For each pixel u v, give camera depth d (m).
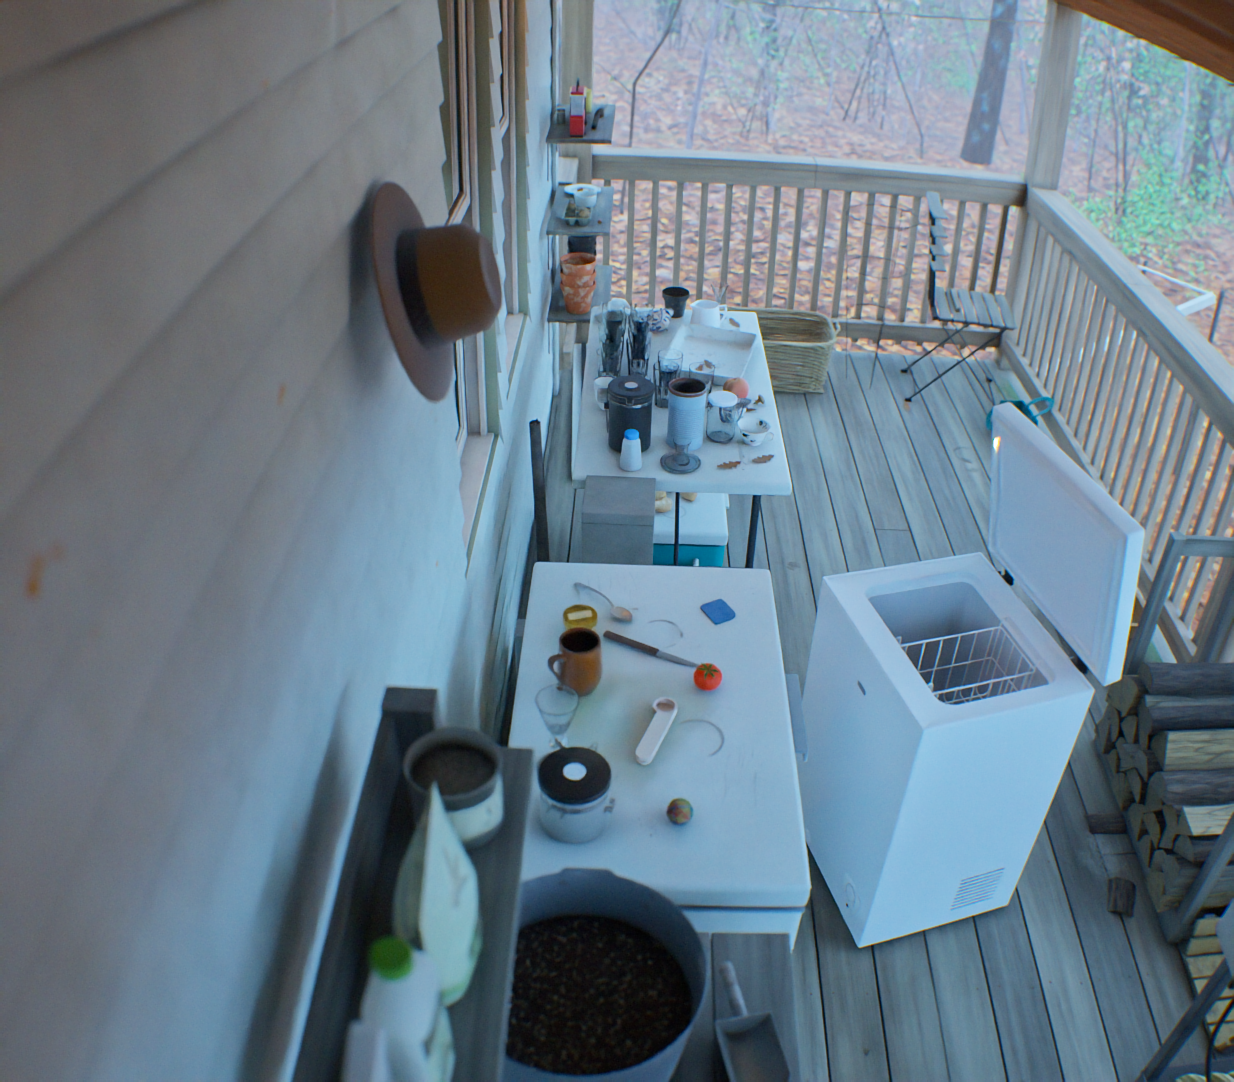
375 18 1.363
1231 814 2.536
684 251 8.355
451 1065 1.056
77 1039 0.647
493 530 2.997
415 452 1.881
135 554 0.788
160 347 0.814
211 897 0.942
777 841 1.893
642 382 3.139
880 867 2.484
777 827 1.920
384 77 1.456
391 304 1.392
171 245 0.807
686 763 2.049
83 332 0.674
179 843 0.868
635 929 1.579
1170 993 2.490
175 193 0.812
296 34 1.055
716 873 1.835
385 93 1.507
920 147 11.889
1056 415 4.679
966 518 4.305
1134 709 2.909
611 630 2.365
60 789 0.655
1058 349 4.767
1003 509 2.578
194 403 0.877
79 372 0.669
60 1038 0.626
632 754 2.067
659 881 1.821
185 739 0.876
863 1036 2.454
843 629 2.556
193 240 0.849
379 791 1.294
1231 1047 2.274
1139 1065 2.325
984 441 4.826
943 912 2.672
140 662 0.785
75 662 0.690
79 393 0.669
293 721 1.198
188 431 0.865
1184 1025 2.056
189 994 0.870
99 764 0.710
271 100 1.021
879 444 4.772
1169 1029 2.401
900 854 2.454
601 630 2.365
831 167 4.964
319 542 1.291
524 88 3.390
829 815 2.767
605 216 4.218
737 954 1.667
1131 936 2.652
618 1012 1.456
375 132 1.454
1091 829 2.962
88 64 0.641
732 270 8.054
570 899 1.584
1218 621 2.954
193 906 0.879
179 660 0.877
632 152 5.013
